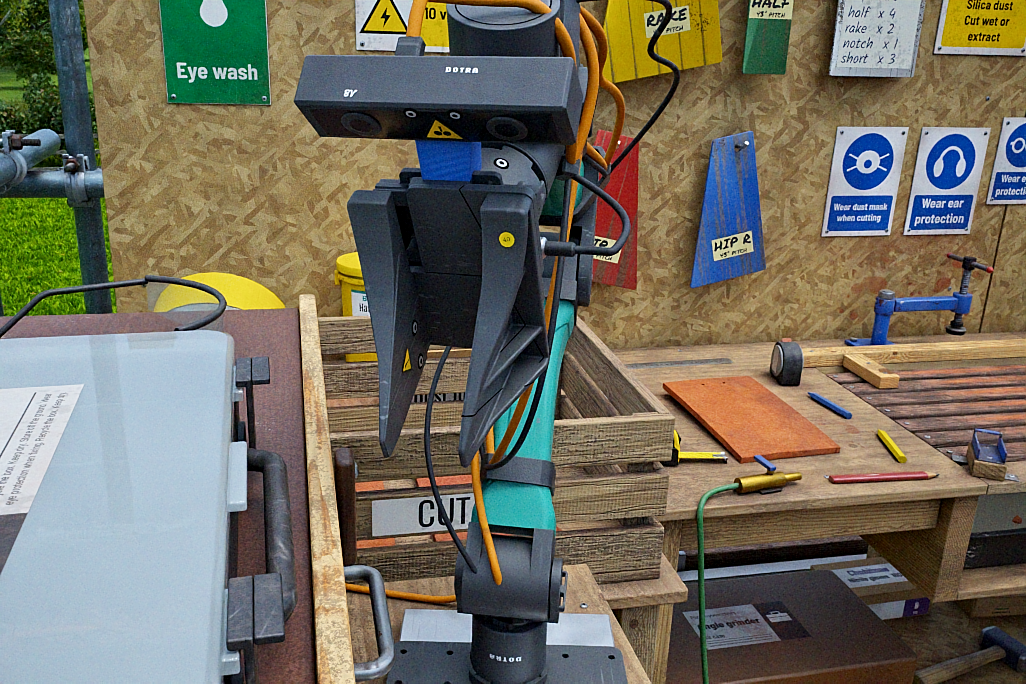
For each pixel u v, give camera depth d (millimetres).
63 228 17040
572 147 530
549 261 790
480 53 461
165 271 1596
